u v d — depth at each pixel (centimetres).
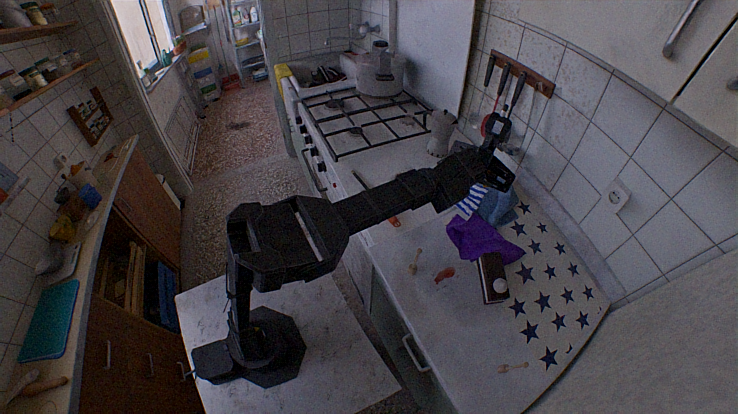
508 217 65.7
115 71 89.6
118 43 79.4
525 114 65.6
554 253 57.2
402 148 89.0
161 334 81.8
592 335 41.4
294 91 118.2
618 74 31.1
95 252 54.7
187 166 204.6
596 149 44.9
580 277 51.0
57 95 57.1
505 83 64.3
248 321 32.0
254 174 204.8
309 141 102.2
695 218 21.3
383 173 80.5
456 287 53.5
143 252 99.2
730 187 14.6
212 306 55.2
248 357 35.3
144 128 129.6
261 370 42.0
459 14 65.2
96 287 69.4
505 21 55.2
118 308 59.7
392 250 60.5
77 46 63.3
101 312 49.3
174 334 93.1
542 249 58.4
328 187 102.0
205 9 230.1
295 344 50.2
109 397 34.4
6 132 32.3
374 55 92.1
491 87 74.5
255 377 43.6
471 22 62.8
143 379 53.3
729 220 15.1
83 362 32.4
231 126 259.4
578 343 38.9
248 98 305.9
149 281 118.7
